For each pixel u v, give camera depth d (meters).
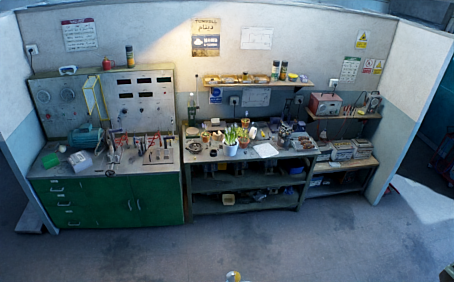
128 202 2.252
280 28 2.256
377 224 2.744
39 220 2.457
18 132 1.885
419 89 2.186
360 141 2.860
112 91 2.193
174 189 2.281
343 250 2.473
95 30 2.003
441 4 3.338
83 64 2.158
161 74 2.182
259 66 2.450
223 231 2.655
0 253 2.157
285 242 2.563
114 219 2.411
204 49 2.269
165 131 2.524
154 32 2.115
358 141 2.857
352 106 2.894
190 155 2.280
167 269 2.260
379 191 2.840
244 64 2.417
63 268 2.135
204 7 2.058
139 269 2.233
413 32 2.169
